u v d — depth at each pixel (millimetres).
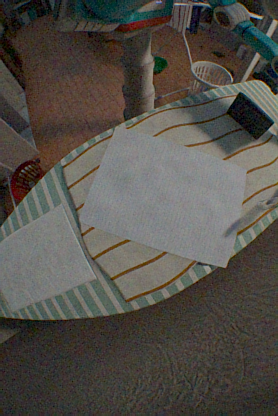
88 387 160
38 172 1171
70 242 296
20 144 1056
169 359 184
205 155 320
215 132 331
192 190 308
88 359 256
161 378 148
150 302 274
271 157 320
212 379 111
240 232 290
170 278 278
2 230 303
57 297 276
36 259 290
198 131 332
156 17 257
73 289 280
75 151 331
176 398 103
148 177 313
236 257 414
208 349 168
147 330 305
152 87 582
